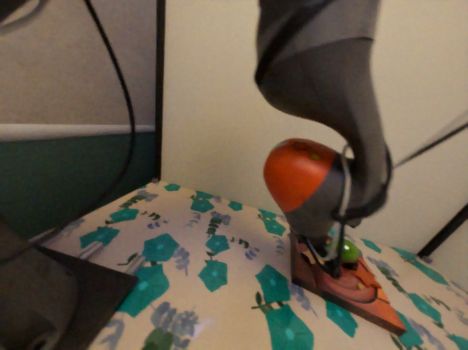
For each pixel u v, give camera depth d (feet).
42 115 1.440
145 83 2.562
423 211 1.836
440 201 1.765
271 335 0.866
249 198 2.135
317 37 0.420
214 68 1.620
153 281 0.975
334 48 0.424
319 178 0.609
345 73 0.446
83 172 1.945
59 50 1.439
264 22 0.491
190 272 1.087
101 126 2.008
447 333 1.131
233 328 0.853
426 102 1.457
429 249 1.939
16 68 1.223
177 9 1.485
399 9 1.263
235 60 1.566
